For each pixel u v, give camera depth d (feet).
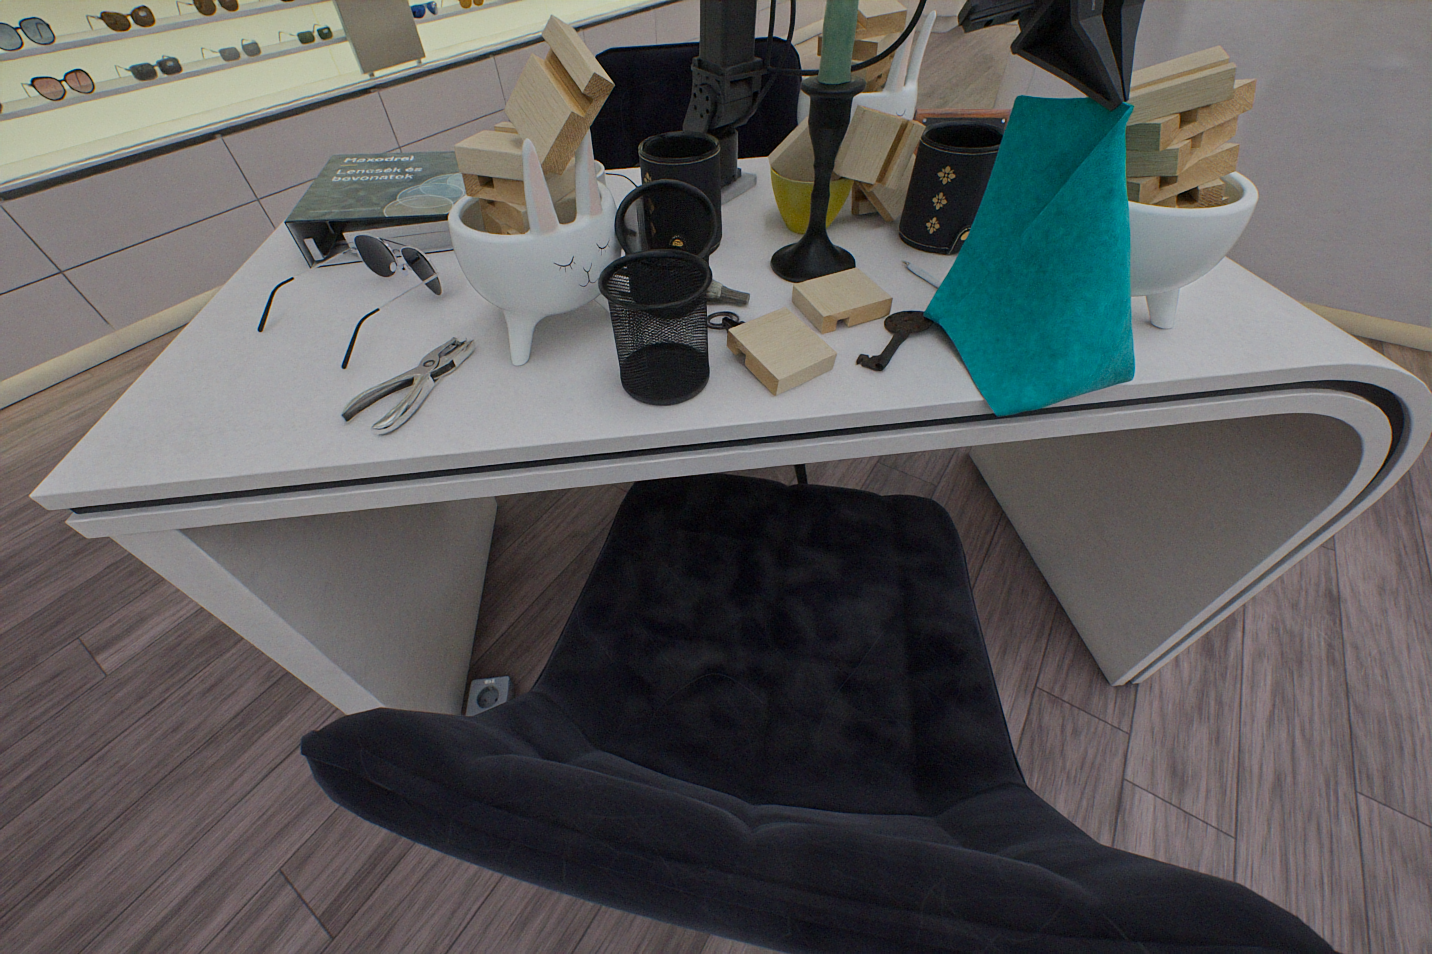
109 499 1.508
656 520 2.513
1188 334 1.727
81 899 2.906
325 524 2.331
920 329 1.749
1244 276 1.993
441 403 1.658
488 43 8.515
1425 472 4.416
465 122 8.410
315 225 2.362
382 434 1.576
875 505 2.504
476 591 3.937
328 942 2.744
